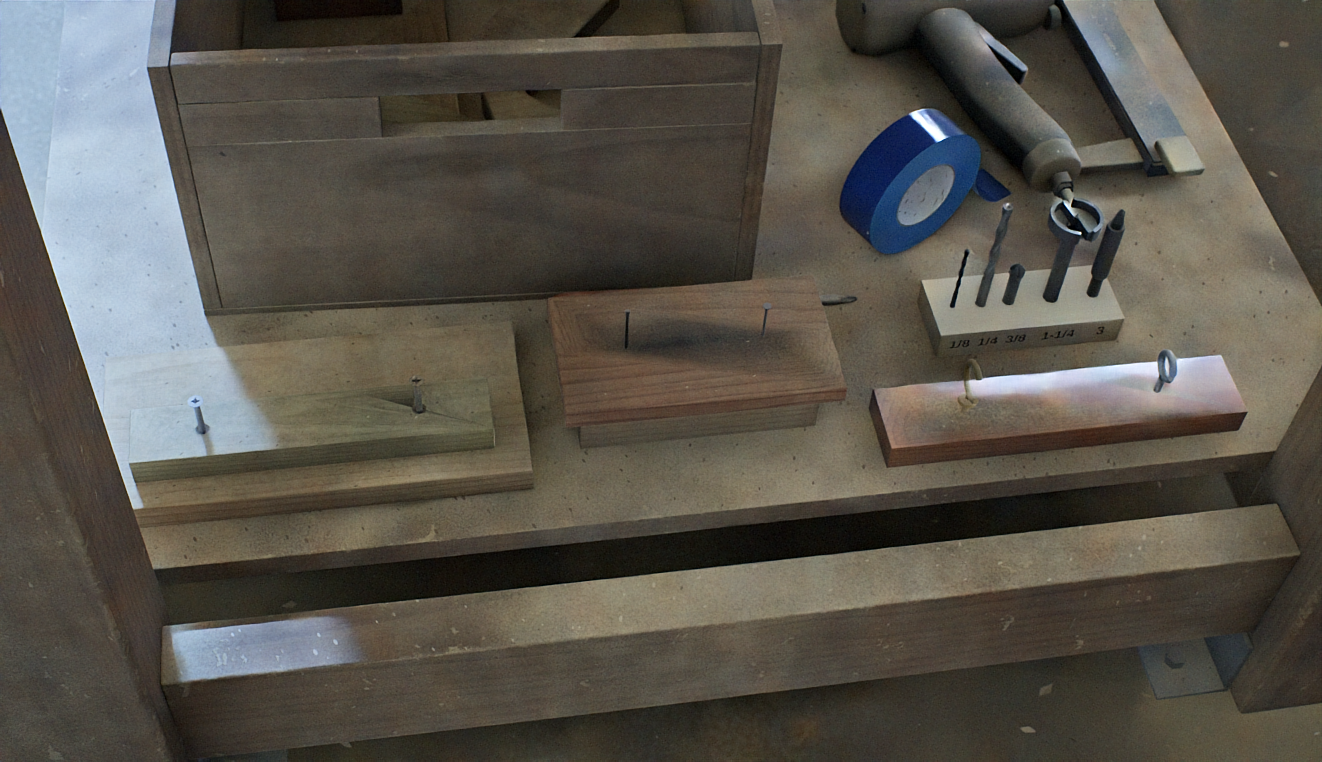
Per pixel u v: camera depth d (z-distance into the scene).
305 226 0.993
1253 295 1.093
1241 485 1.107
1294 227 1.379
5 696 0.837
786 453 0.995
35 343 0.686
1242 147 1.439
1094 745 1.068
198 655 0.912
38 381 0.684
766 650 0.971
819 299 1.005
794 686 1.011
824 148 1.165
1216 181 1.161
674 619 0.940
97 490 0.785
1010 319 1.042
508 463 0.958
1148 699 1.091
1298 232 1.375
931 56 1.190
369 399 0.959
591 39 0.919
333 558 0.943
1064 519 1.181
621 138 0.965
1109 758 1.063
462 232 1.011
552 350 1.038
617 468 0.983
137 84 1.179
